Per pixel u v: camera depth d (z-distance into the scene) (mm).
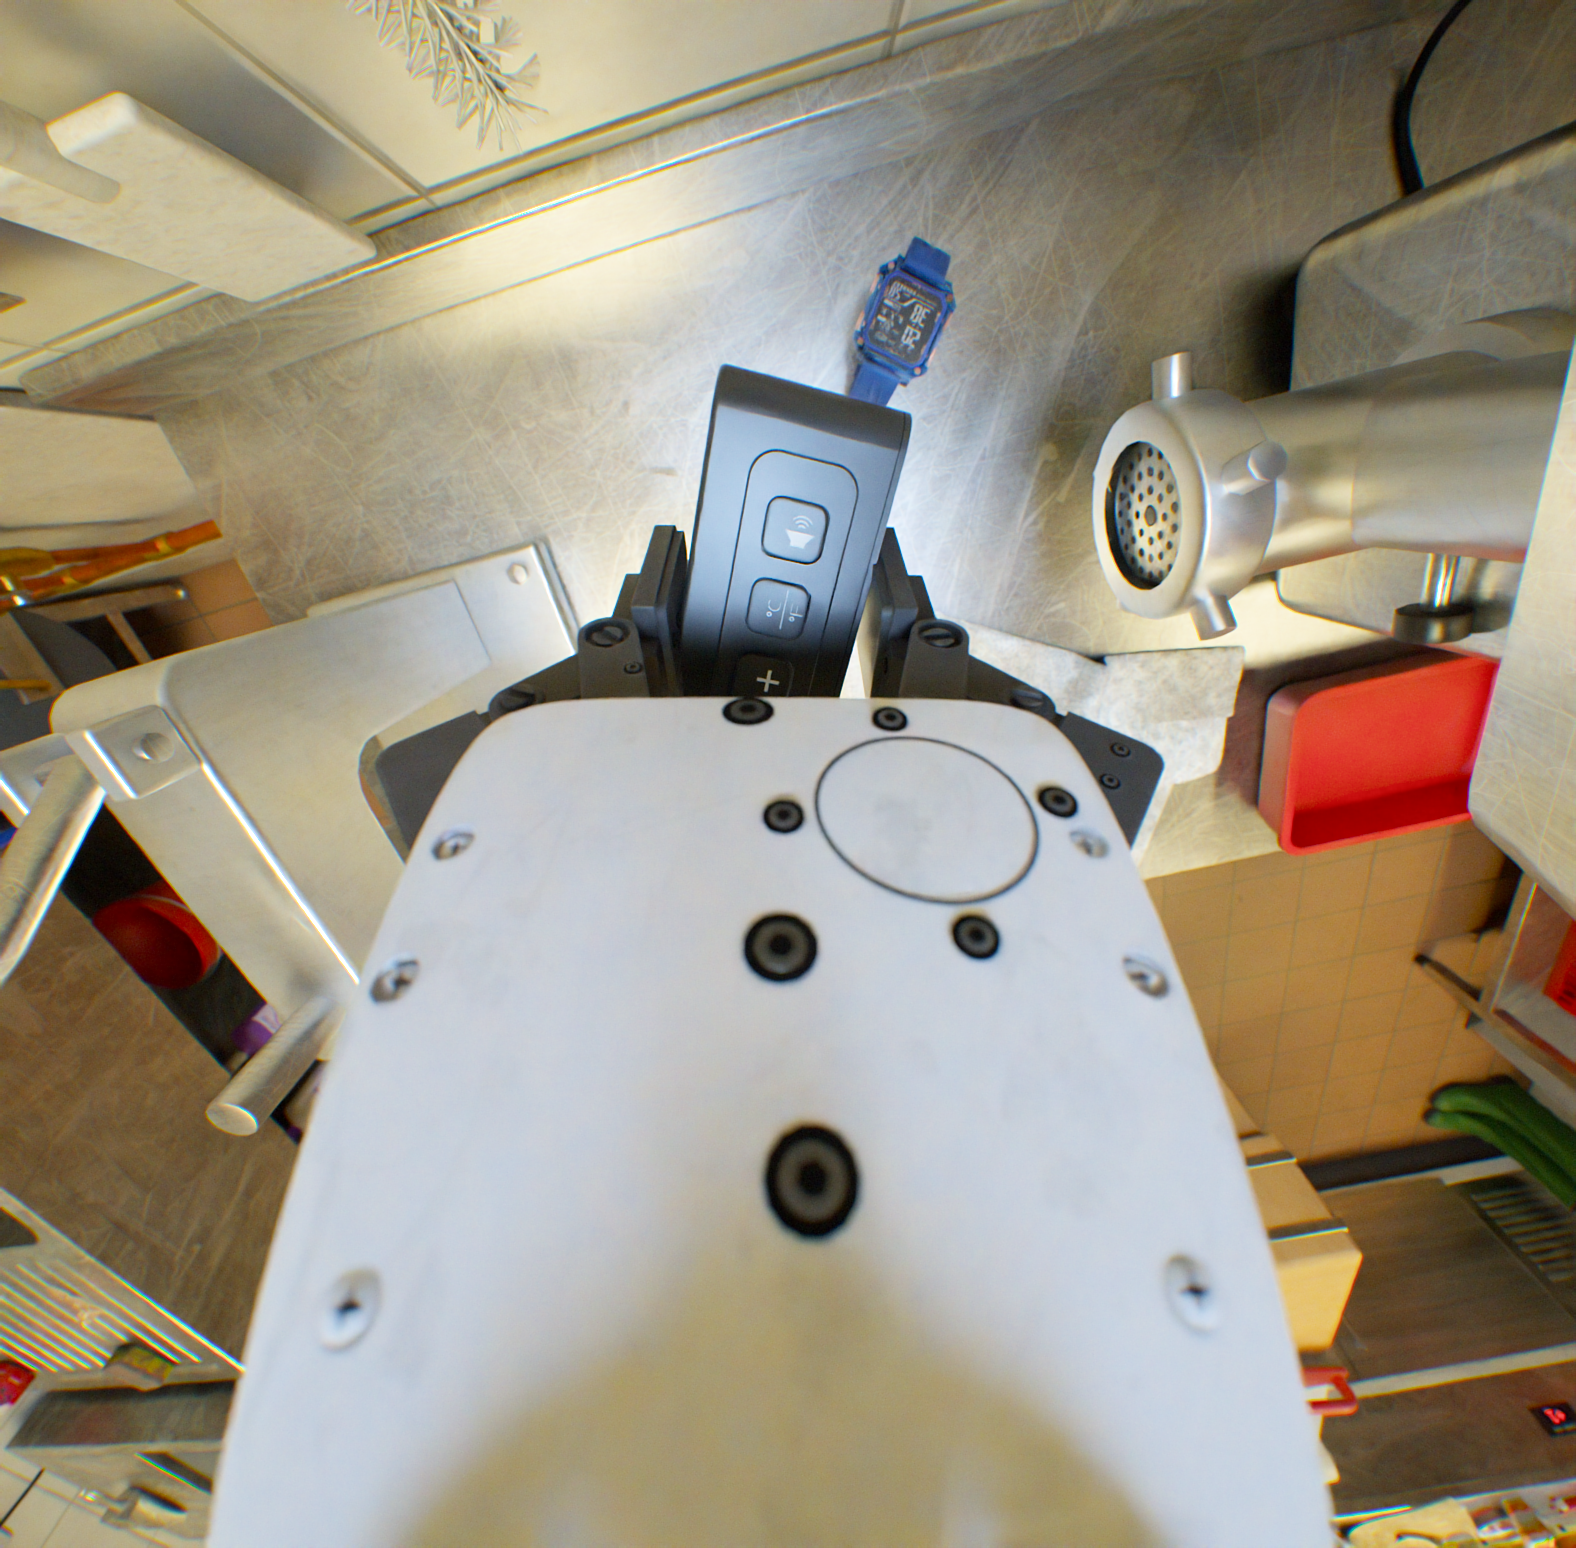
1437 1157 2187
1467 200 264
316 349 394
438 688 400
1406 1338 1749
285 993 293
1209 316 399
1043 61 296
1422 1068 2054
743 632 143
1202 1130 55
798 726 91
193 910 271
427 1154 51
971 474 440
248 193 202
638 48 244
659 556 137
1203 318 399
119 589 1243
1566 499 151
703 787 80
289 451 428
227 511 444
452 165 284
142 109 161
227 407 415
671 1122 52
